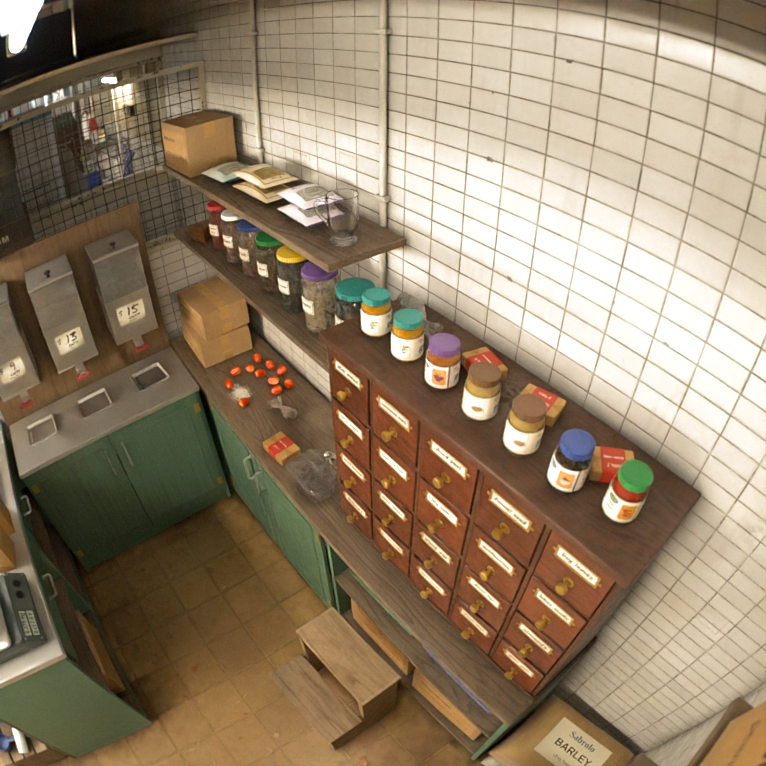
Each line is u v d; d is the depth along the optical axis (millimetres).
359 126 1296
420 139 1151
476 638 1341
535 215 1000
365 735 1843
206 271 2431
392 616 1739
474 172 1074
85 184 2371
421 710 1932
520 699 1243
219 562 2477
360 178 1395
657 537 837
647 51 636
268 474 1970
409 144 1187
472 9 848
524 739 1447
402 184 1274
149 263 2166
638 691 1303
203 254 1981
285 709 1921
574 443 871
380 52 1074
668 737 1246
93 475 2096
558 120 848
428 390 1132
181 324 2410
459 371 1180
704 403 853
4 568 1416
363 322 1250
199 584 2373
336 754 1771
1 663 1146
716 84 574
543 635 1063
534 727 1482
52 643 1262
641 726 1346
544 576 973
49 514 2039
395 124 1190
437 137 1107
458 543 1194
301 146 1554
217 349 2294
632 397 993
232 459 2397
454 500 1128
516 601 1103
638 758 702
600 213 877
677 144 688
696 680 1082
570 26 717
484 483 1011
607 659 1378
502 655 1262
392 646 1912
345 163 1417
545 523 894
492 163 1023
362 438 1361
